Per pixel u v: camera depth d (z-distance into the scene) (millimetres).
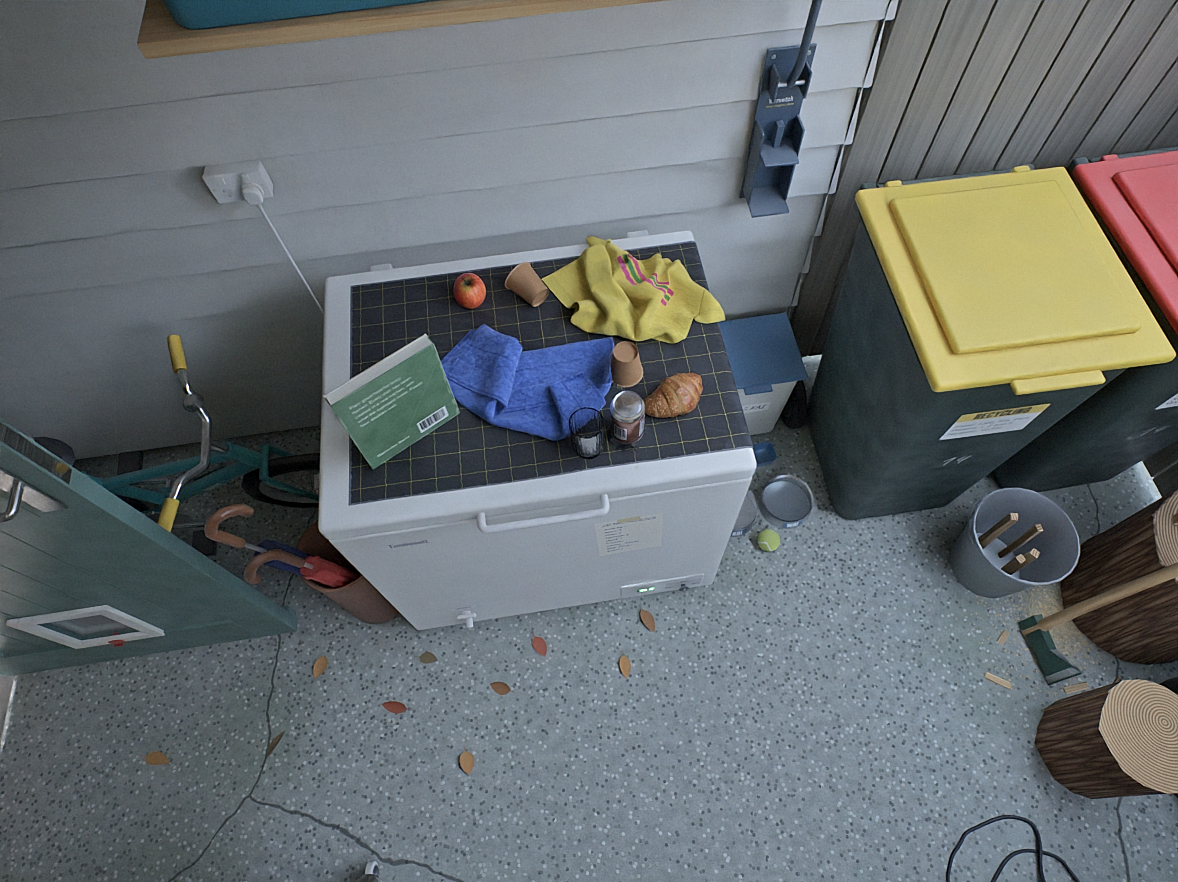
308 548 1909
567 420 1468
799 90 1567
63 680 2103
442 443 1483
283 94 1424
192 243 1704
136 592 1726
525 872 1864
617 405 1386
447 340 1599
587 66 1468
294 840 1906
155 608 1835
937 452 1817
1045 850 1865
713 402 1515
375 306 1645
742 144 1687
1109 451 2017
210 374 2126
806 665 2085
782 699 2044
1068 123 1776
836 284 2202
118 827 1927
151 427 2326
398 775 1973
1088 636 2098
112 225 1616
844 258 2095
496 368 1522
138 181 1543
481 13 978
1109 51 1610
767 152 1646
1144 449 2057
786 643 2114
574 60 1455
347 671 2100
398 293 1661
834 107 1645
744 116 1630
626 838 1895
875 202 1654
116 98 1367
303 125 1479
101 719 2052
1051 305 1489
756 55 1502
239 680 2094
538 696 2060
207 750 2010
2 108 1351
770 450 2384
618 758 1982
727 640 2121
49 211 1567
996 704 2028
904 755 1973
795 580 2199
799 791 1937
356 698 2066
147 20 967
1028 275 1525
